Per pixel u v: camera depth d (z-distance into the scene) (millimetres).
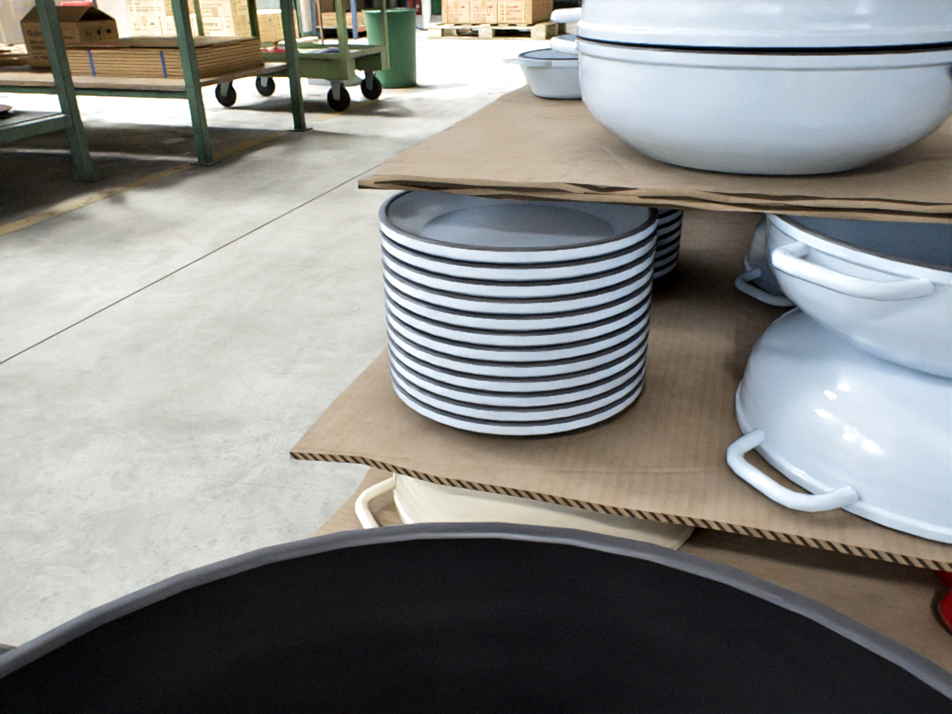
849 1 383
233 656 172
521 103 727
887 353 408
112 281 1796
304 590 173
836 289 364
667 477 464
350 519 577
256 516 1013
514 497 497
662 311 685
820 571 521
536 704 186
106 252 1984
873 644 144
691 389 559
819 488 439
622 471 470
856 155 436
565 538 172
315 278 1796
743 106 413
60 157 3027
